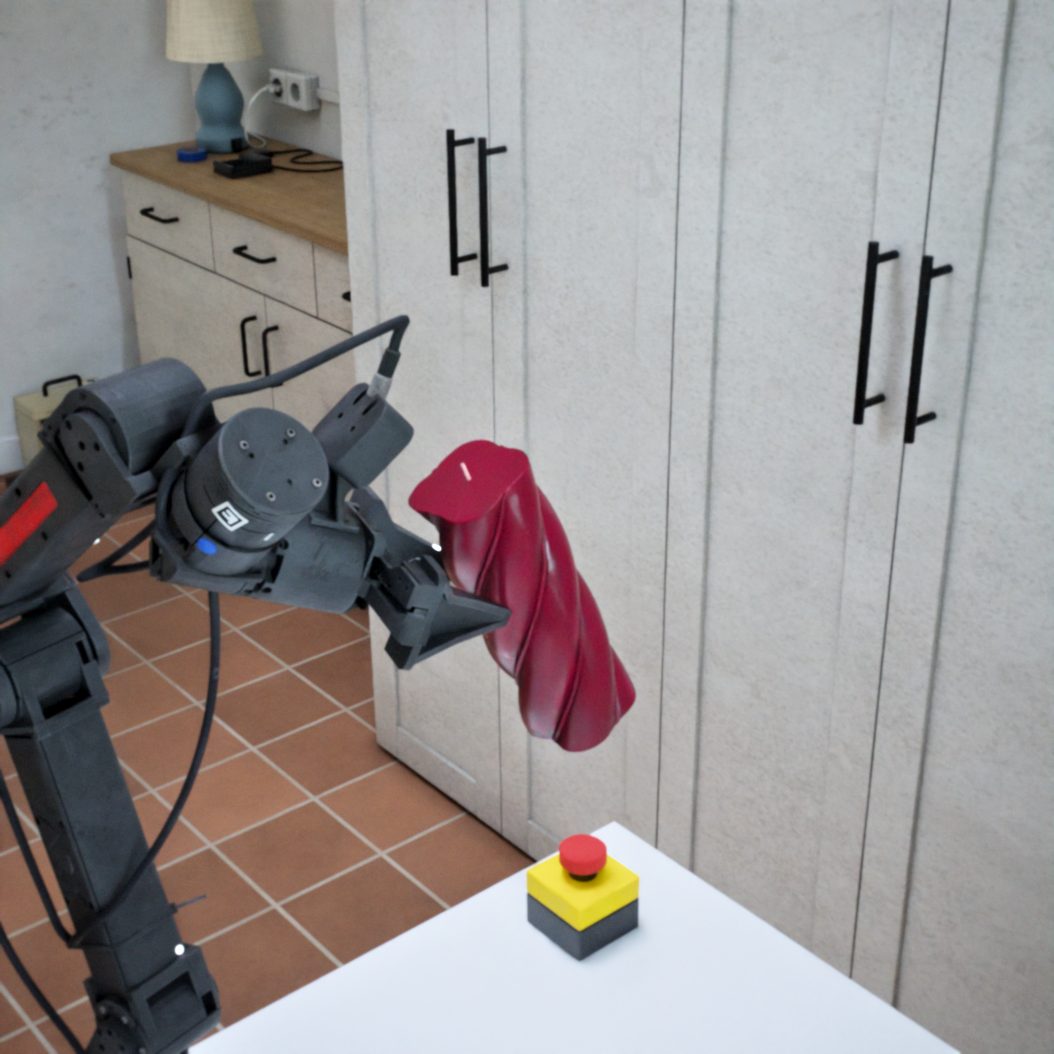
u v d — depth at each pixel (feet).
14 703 3.378
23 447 13.034
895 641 6.068
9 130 12.288
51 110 12.446
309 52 11.664
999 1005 6.231
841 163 5.654
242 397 11.429
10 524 3.187
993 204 5.225
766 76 5.804
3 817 8.962
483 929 4.471
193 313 11.643
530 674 3.271
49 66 12.323
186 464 2.776
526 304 7.258
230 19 11.380
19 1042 7.414
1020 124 5.066
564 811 8.208
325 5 11.340
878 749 6.302
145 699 10.053
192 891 8.372
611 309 6.820
